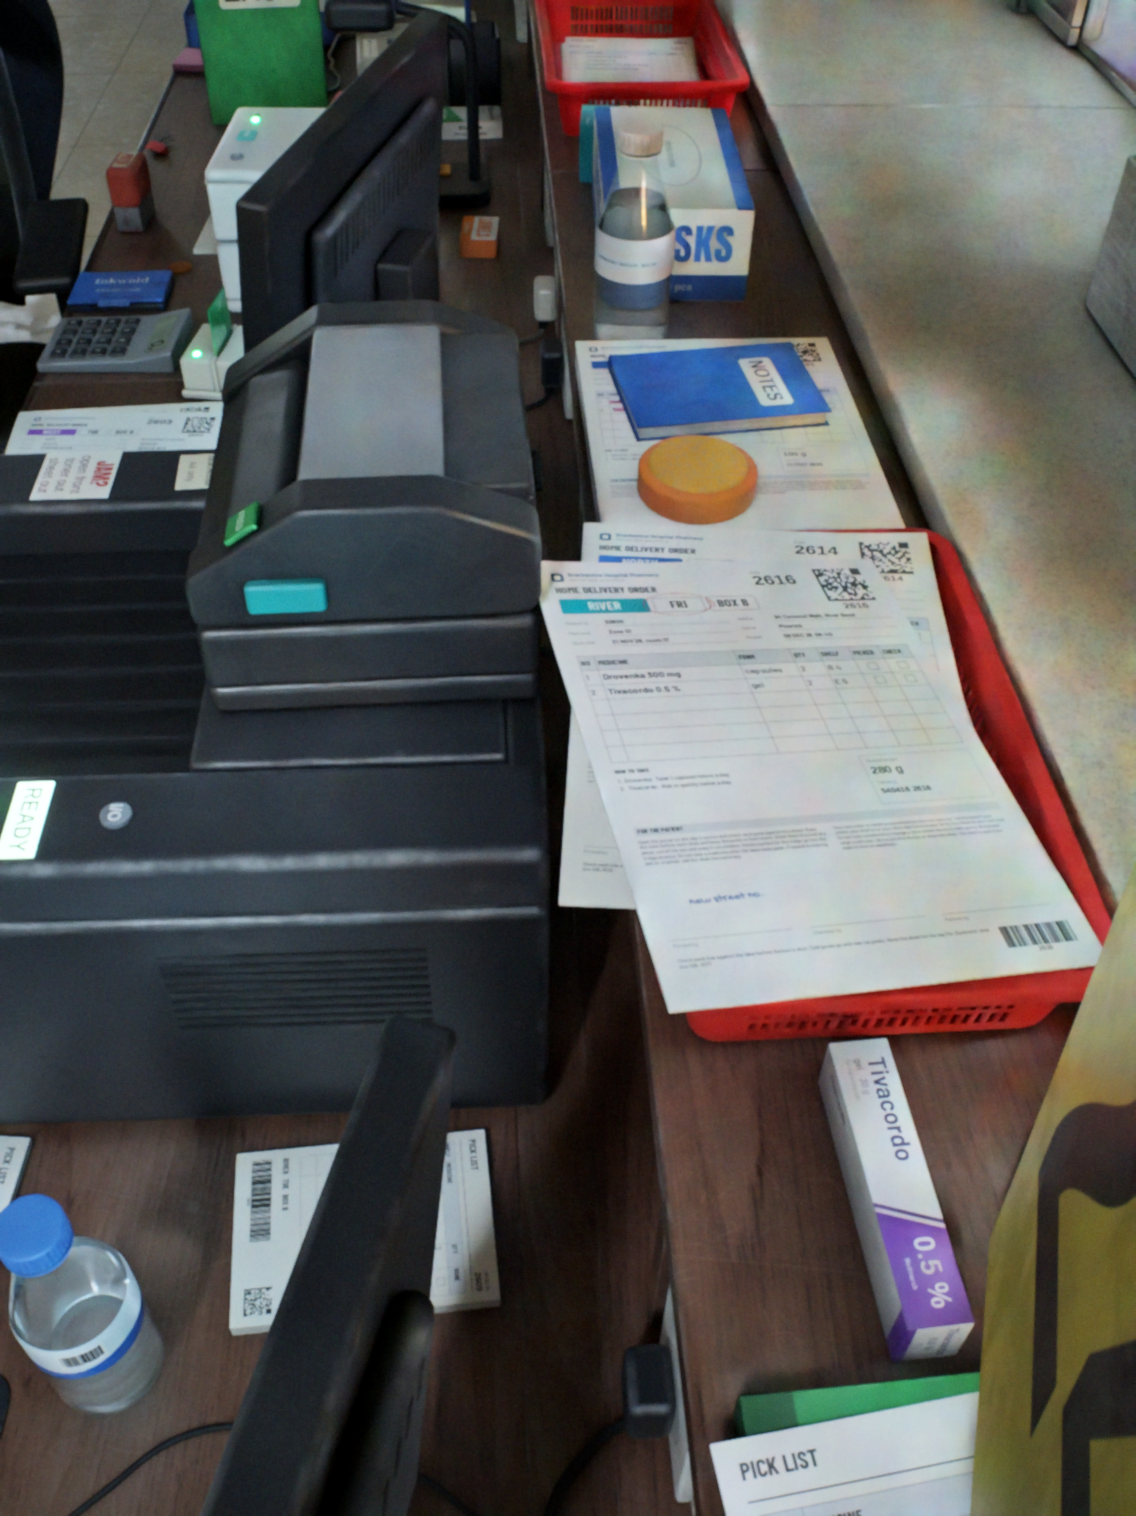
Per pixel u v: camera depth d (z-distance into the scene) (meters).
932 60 1.471
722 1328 0.526
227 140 1.481
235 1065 0.776
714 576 0.735
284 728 0.717
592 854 0.616
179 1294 0.752
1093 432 0.934
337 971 0.715
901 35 1.529
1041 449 0.917
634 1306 0.752
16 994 0.717
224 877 0.657
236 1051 0.766
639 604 0.708
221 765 0.699
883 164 1.260
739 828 0.603
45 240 1.721
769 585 0.737
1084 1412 0.232
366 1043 0.767
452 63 1.962
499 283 1.612
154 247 1.673
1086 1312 0.249
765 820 0.609
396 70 1.042
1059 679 0.752
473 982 0.730
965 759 0.658
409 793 0.685
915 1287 0.506
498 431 0.699
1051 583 0.813
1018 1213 0.341
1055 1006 0.634
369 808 0.677
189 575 0.659
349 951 0.704
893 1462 0.473
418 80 1.102
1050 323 1.045
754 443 0.935
